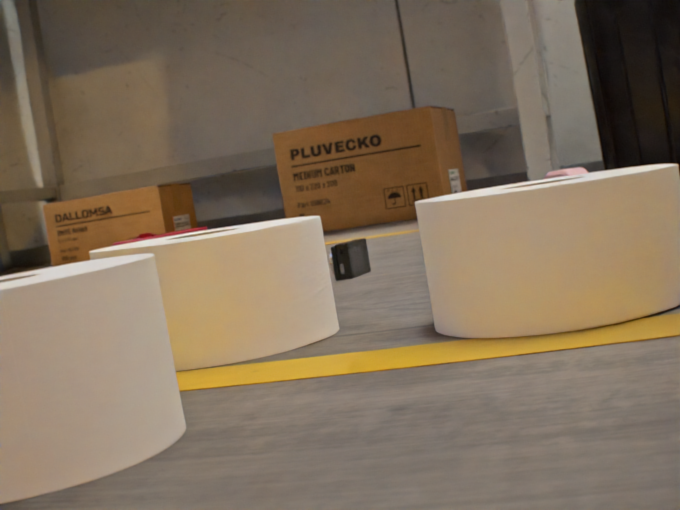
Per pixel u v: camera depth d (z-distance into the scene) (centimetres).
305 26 224.9
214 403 41.0
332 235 167.1
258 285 50.9
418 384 38.4
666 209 45.0
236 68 230.1
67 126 242.7
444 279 47.6
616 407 30.1
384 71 221.4
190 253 50.1
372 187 181.9
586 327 43.8
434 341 47.6
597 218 43.4
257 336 50.9
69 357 31.1
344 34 222.8
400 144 179.3
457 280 46.7
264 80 228.7
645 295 44.1
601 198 43.4
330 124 183.1
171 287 50.4
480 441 29.0
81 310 31.5
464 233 45.7
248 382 44.3
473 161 218.6
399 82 220.9
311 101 226.4
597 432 27.8
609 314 43.7
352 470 28.2
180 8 232.1
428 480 26.1
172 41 233.4
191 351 50.5
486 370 39.0
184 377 48.2
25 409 30.2
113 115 239.2
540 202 43.6
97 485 30.6
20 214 248.6
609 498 22.3
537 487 24.0
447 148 186.1
